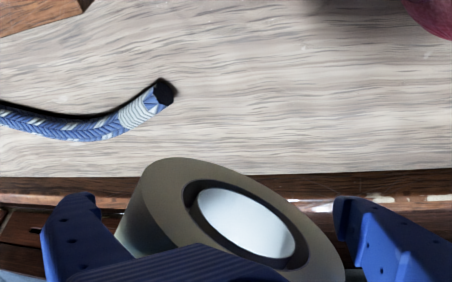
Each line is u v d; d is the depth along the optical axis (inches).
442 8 5.02
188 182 4.19
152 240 3.29
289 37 7.34
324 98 8.13
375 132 8.42
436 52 6.77
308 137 8.98
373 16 6.63
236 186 4.67
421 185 8.61
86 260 2.63
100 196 11.67
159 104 8.53
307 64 7.66
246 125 9.17
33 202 12.93
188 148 10.19
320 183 9.56
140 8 7.61
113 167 11.57
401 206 8.78
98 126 9.67
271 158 9.74
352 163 9.23
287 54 7.61
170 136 10.03
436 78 7.14
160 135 10.09
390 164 8.97
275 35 7.38
